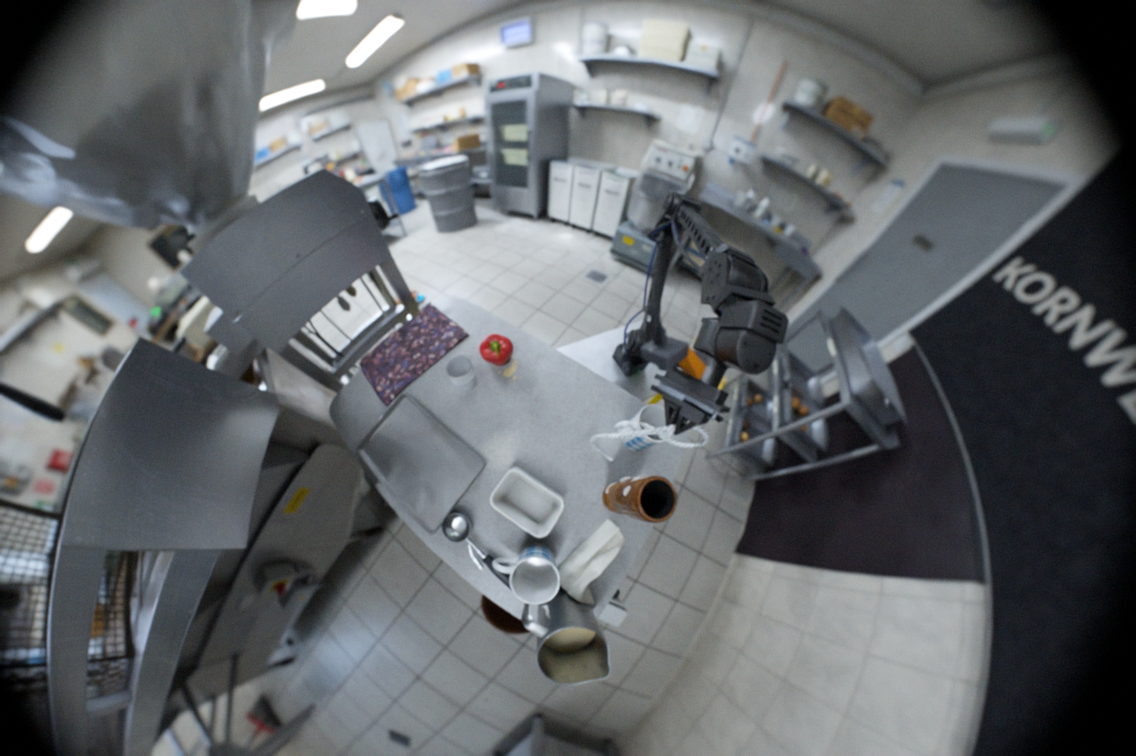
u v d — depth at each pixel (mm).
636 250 1829
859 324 473
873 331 524
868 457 413
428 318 605
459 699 480
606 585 332
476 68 1185
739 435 970
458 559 341
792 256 1116
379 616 653
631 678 581
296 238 245
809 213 1006
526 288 1776
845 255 770
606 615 376
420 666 552
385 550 838
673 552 921
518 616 297
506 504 389
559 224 2466
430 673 540
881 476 326
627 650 669
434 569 834
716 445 1210
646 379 705
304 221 240
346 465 549
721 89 685
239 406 174
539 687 562
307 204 224
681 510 1028
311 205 232
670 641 676
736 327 183
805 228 1126
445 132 2202
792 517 674
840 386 430
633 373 701
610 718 449
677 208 388
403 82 1320
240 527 83
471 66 1129
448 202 1955
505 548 360
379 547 840
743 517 989
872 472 372
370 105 1788
